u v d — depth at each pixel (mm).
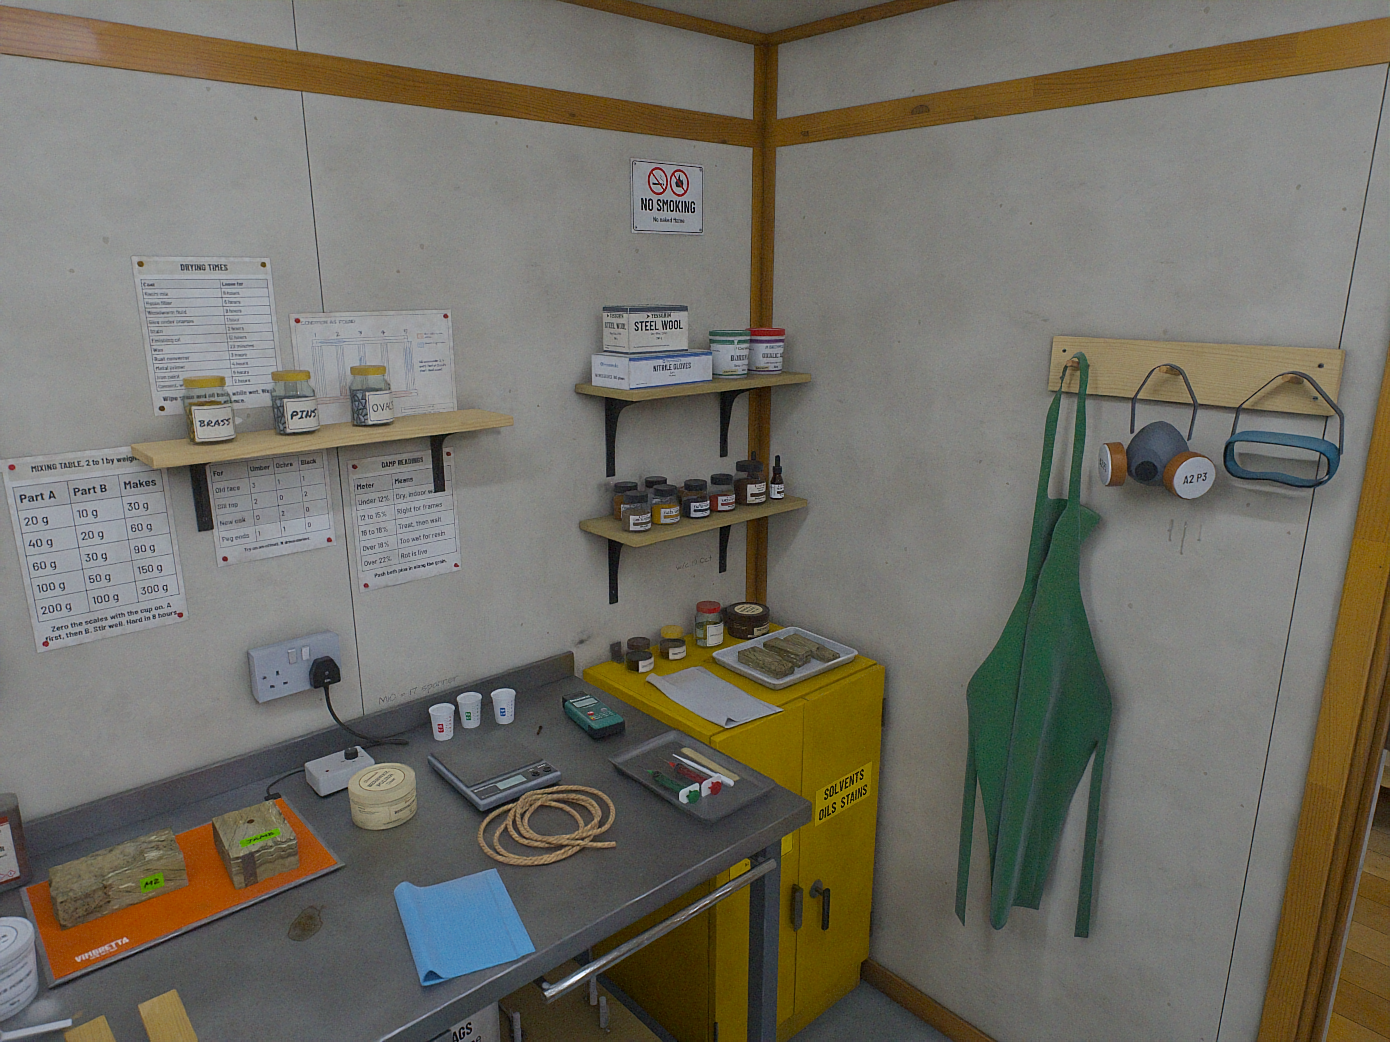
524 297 1845
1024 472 1840
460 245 1734
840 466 2188
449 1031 1198
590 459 2030
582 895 1349
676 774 1668
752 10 1918
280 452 1452
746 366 2072
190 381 1397
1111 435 1698
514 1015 1926
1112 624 1758
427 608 1834
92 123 1327
